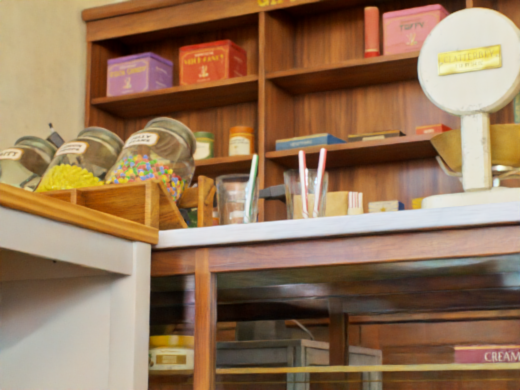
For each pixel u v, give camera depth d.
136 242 1.923
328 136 3.799
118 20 4.232
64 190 2.160
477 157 1.898
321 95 4.075
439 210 1.757
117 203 2.131
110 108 4.303
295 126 4.102
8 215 1.621
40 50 4.066
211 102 4.218
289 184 3.025
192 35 4.375
